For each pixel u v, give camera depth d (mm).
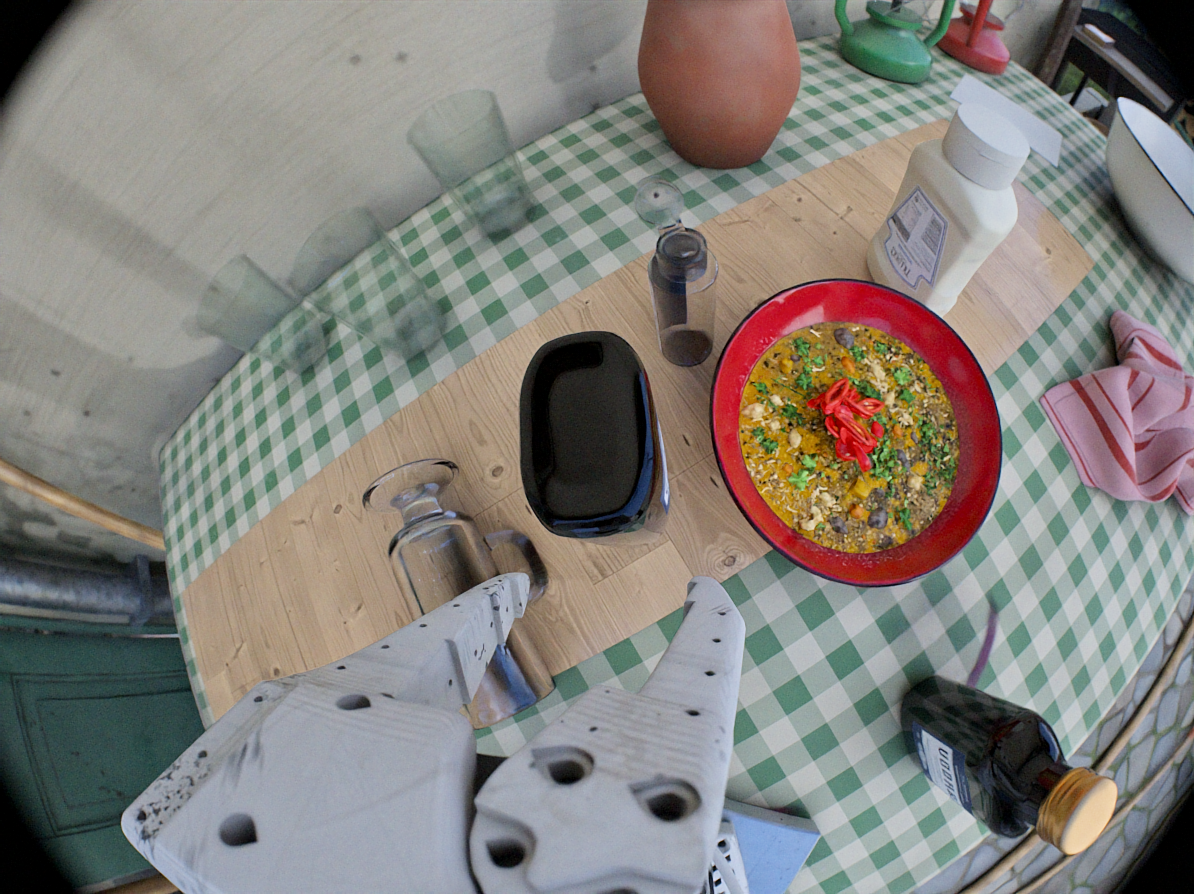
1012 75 294
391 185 373
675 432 262
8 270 138
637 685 227
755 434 219
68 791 268
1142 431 160
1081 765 521
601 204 326
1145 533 162
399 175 368
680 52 212
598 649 237
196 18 132
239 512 325
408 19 236
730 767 203
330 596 281
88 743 393
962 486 184
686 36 201
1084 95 896
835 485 204
